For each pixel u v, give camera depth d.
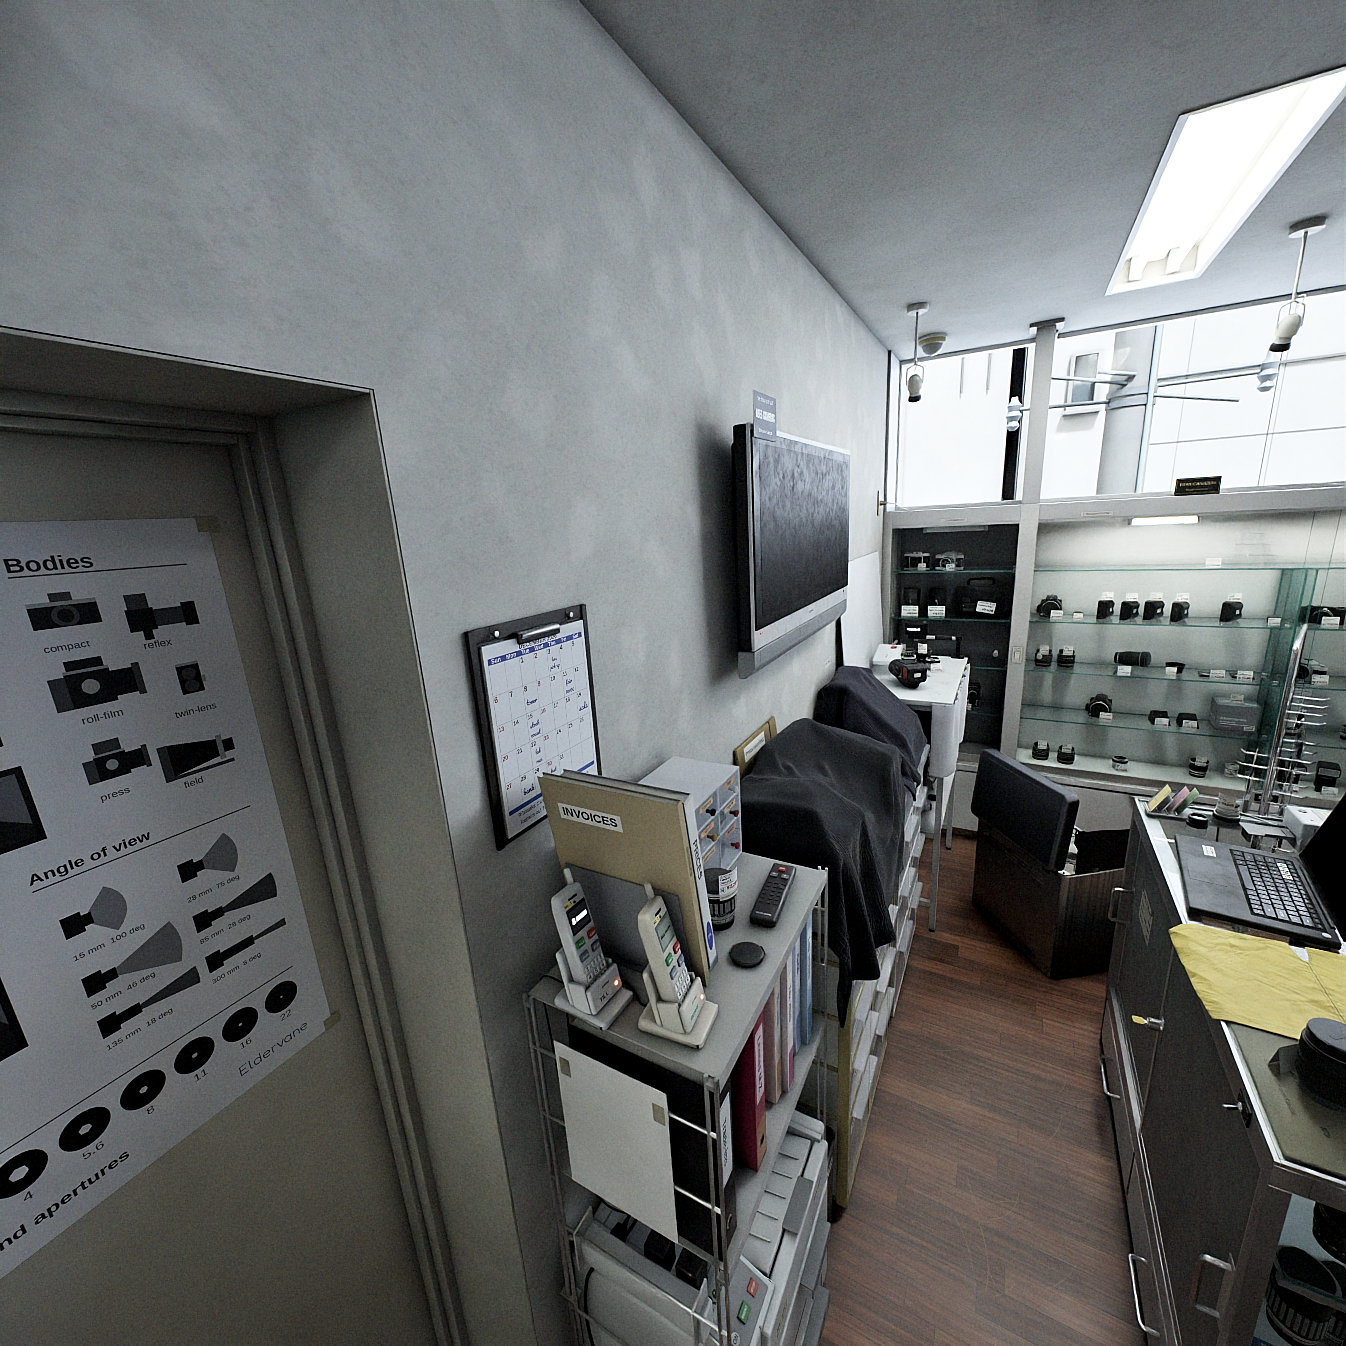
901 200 1.493
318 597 0.781
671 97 1.081
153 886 0.715
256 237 0.535
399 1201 1.064
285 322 0.561
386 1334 1.060
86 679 0.649
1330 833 1.372
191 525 0.721
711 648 1.422
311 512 0.742
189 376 0.538
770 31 0.946
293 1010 0.872
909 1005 2.247
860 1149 1.711
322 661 0.813
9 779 0.604
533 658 0.873
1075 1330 1.346
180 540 0.713
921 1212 1.588
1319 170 1.468
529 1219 0.979
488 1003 0.860
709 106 1.110
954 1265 1.473
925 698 2.401
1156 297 2.357
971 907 2.770
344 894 0.893
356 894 0.895
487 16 0.733
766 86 1.067
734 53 0.987
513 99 0.778
